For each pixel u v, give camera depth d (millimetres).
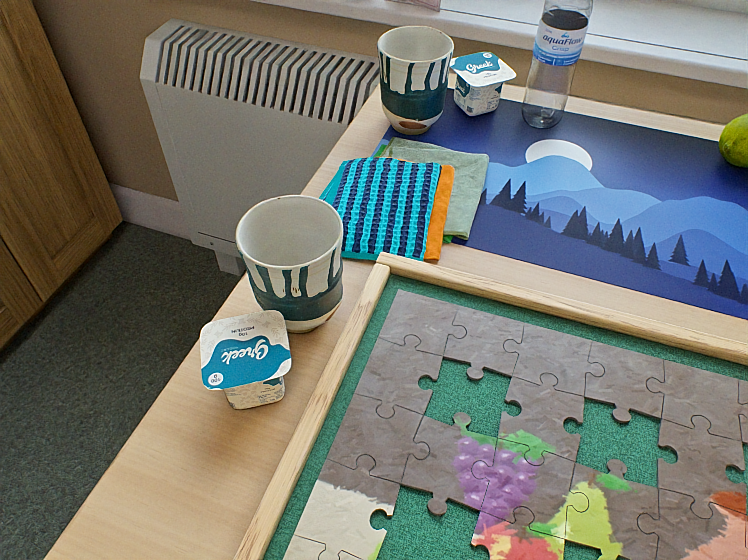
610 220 602
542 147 682
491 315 508
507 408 454
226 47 1077
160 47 1096
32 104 1220
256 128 1097
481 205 617
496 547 385
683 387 462
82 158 1376
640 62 867
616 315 498
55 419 1279
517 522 395
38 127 1249
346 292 541
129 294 1507
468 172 629
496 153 674
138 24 1193
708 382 465
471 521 398
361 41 1043
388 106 668
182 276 1546
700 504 402
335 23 1036
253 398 449
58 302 1490
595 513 399
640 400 454
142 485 424
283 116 1054
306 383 479
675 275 553
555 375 469
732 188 634
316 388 453
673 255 570
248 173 1190
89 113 1437
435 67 621
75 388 1328
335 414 450
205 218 1346
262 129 1094
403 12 945
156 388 1328
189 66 1083
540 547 384
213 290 1515
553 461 423
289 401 468
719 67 835
